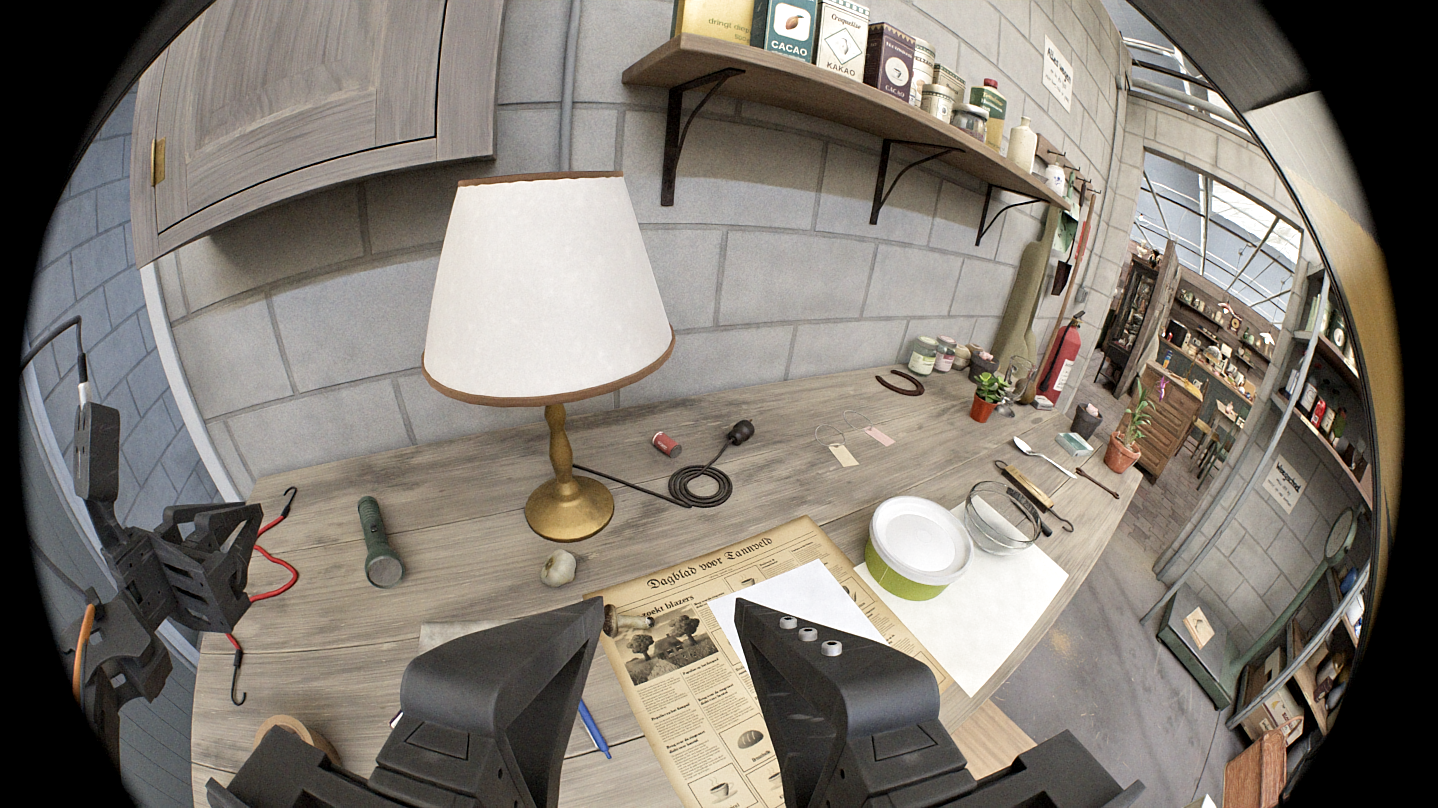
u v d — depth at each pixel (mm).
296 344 455
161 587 71
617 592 474
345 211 409
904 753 52
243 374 412
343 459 590
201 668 187
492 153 338
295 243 384
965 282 1105
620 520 573
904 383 1036
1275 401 643
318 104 208
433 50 243
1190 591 1144
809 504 634
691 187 644
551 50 423
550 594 457
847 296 927
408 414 622
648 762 309
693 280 744
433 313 329
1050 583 499
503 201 280
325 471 550
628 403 826
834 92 434
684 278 734
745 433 735
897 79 455
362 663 318
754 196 700
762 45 378
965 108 565
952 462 757
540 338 315
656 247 679
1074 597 1391
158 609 63
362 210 424
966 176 882
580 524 537
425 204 471
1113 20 762
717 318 813
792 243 789
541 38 405
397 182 431
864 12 378
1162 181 2565
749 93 525
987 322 1284
